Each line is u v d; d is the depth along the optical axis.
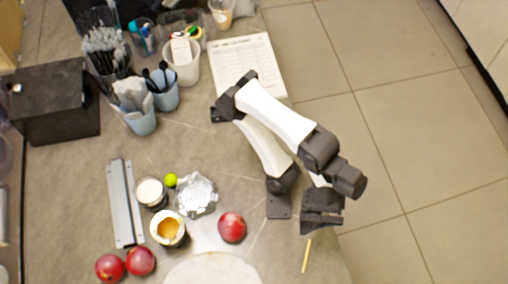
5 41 1.278
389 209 2.073
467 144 2.344
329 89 2.511
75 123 1.131
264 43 1.497
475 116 2.472
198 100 1.332
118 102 1.300
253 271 1.015
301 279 1.020
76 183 1.118
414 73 2.642
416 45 2.795
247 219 1.109
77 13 1.331
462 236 2.000
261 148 1.002
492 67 2.522
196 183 1.143
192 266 1.006
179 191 1.123
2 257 0.962
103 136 1.220
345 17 2.900
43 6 1.535
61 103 1.077
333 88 2.518
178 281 0.980
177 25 1.524
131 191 1.121
